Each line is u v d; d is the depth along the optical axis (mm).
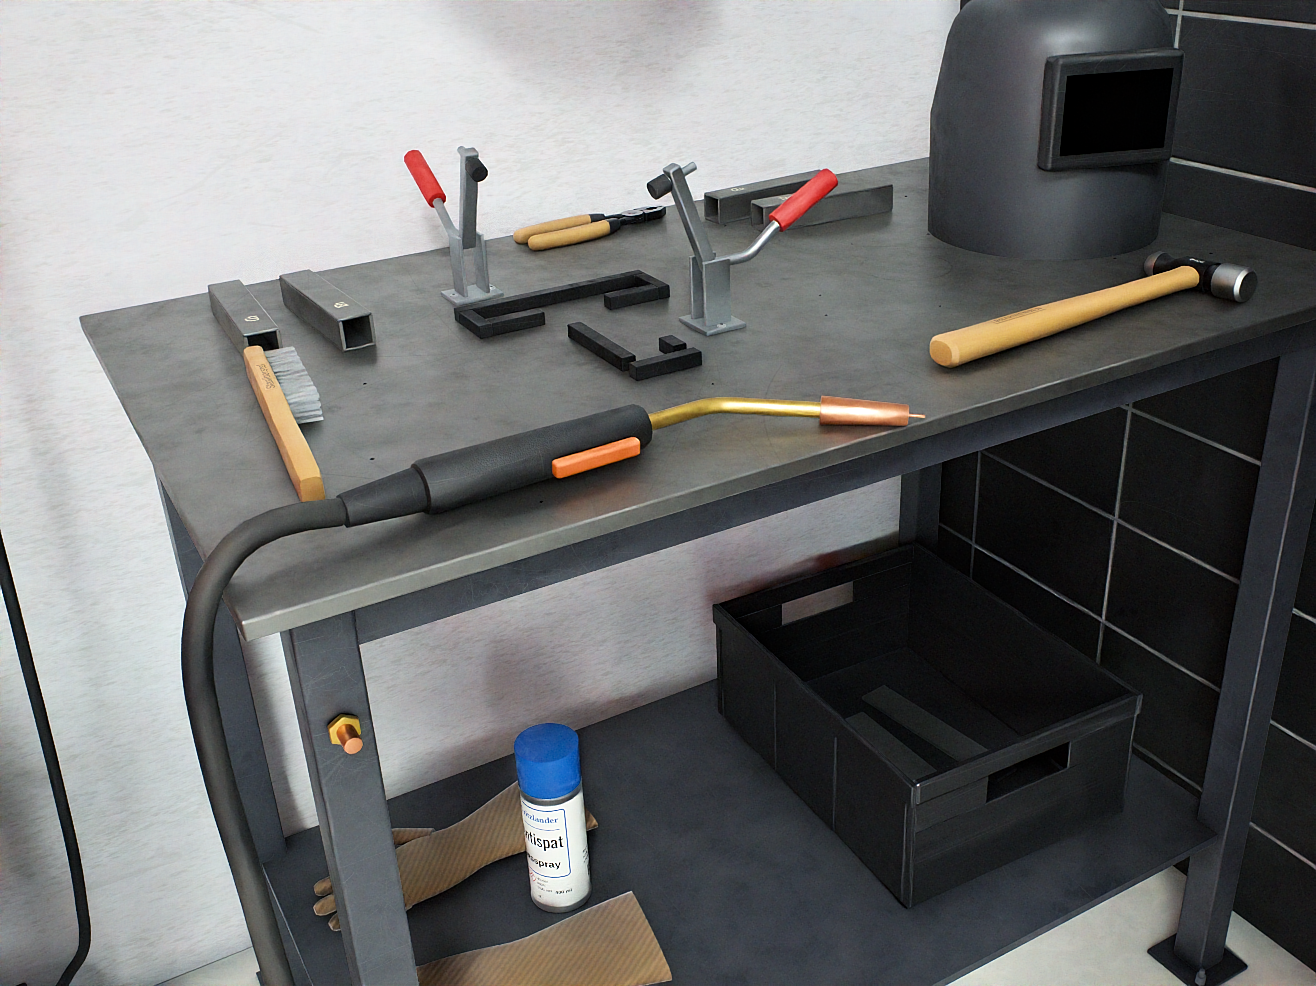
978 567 1912
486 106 1398
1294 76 1280
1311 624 1428
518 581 858
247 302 1153
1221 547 1509
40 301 1253
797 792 1538
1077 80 1162
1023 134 1215
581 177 1483
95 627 1400
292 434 892
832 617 1715
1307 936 1546
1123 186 1232
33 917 1492
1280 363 1235
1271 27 1288
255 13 1251
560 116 1443
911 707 1672
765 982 1302
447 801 1568
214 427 983
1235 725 1398
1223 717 1410
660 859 1464
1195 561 1548
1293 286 1162
